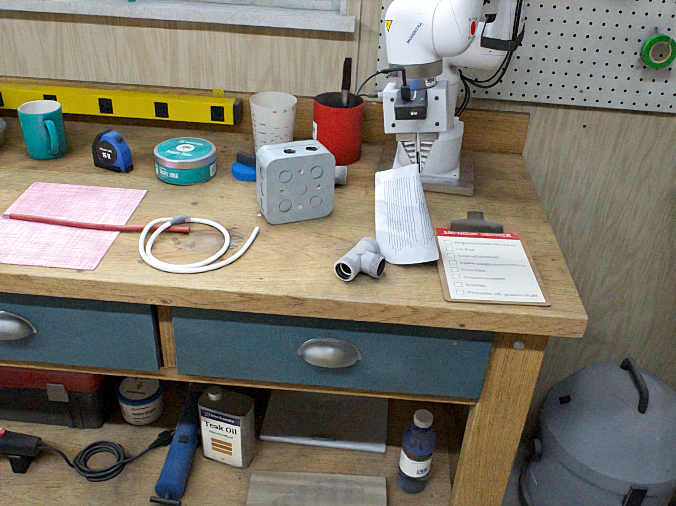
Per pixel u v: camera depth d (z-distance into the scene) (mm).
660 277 1625
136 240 1077
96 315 1060
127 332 1075
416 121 962
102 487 1449
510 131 1429
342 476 1483
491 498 1262
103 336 1082
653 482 1421
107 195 1195
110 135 1250
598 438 1447
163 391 1703
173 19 1325
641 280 1633
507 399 1125
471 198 1266
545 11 1290
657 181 1491
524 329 982
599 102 1379
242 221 1146
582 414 1481
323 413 1651
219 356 1090
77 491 1436
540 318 970
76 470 1459
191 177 1239
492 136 1437
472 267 1057
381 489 1459
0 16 1380
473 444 1187
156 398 1576
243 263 1038
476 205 1243
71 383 1501
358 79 1408
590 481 1464
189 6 1331
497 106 1422
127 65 1421
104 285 984
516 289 1011
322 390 1141
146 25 1373
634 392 1484
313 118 1348
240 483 1479
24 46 1411
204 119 1413
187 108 1402
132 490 1447
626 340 1733
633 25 1294
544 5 1285
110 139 1246
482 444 1186
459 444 1932
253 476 1470
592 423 1460
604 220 1551
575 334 982
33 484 1445
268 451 1559
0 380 1511
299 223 1151
